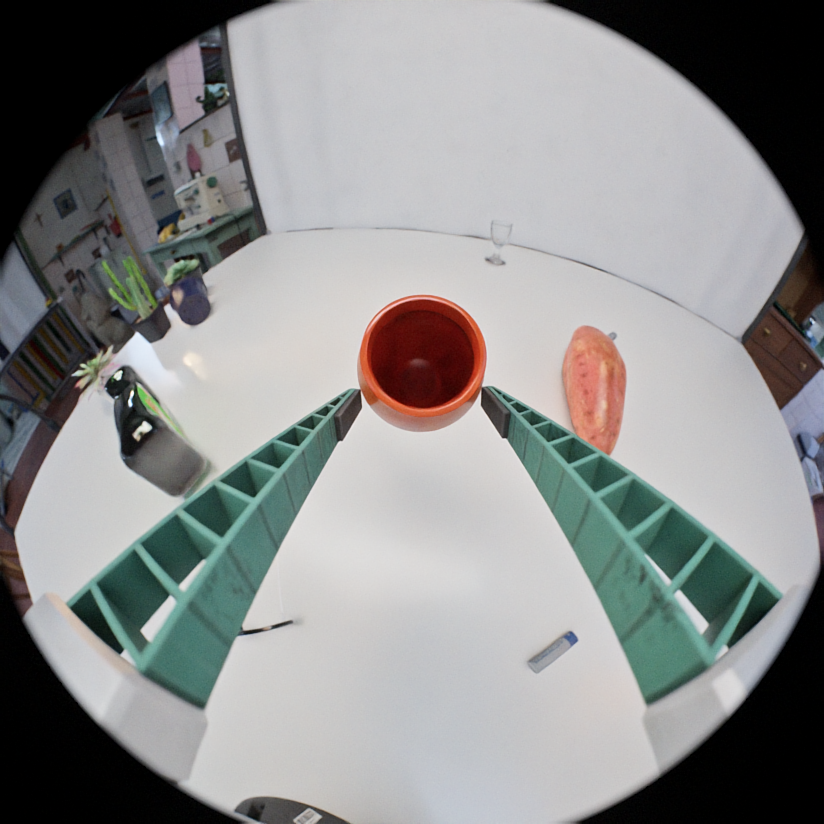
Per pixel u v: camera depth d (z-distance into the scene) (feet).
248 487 0.170
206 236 3.247
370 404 0.312
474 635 0.599
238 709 0.411
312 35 0.672
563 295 1.613
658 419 1.002
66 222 2.788
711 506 0.718
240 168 3.277
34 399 3.619
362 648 0.582
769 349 1.552
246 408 1.069
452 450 0.946
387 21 0.587
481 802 0.235
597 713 0.380
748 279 1.105
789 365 1.390
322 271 1.811
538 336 1.321
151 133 3.799
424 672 0.540
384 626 0.622
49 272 3.021
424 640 0.597
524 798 0.220
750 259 0.962
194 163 2.973
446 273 1.727
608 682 0.440
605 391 0.810
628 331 1.411
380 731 0.425
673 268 1.604
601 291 1.717
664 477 0.831
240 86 1.049
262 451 0.187
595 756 0.271
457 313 0.261
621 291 1.769
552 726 0.389
